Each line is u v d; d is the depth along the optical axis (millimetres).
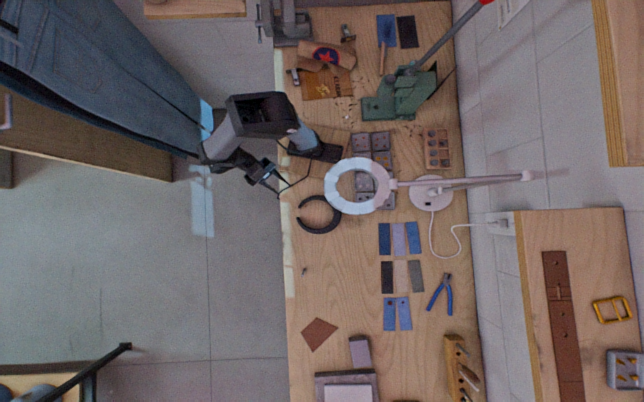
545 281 447
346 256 907
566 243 452
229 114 501
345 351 891
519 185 679
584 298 447
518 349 723
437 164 903
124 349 1734
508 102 701
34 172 1832
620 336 444
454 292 900
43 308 1785
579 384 437
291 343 892
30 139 939
